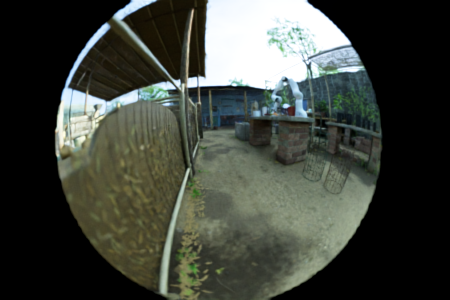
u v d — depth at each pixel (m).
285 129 1.125
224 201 0.714
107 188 0.119
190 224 0.487
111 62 0.983
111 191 0.130
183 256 0.254
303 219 0.371
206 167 1.331
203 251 0.310
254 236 0.382
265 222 0.464
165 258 0.166
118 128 0.194
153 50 1.489
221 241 0.377
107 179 0.130
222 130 5.469
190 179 1.046
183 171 0.929
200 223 0.508
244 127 2.600
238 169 1.231
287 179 0.874
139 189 0.261
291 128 1.059
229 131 4.911
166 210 0.420
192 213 0.584
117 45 0.647
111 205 0.113
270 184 0.854
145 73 2.324
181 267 0.183
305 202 0.506
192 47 1.814
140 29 0.653
